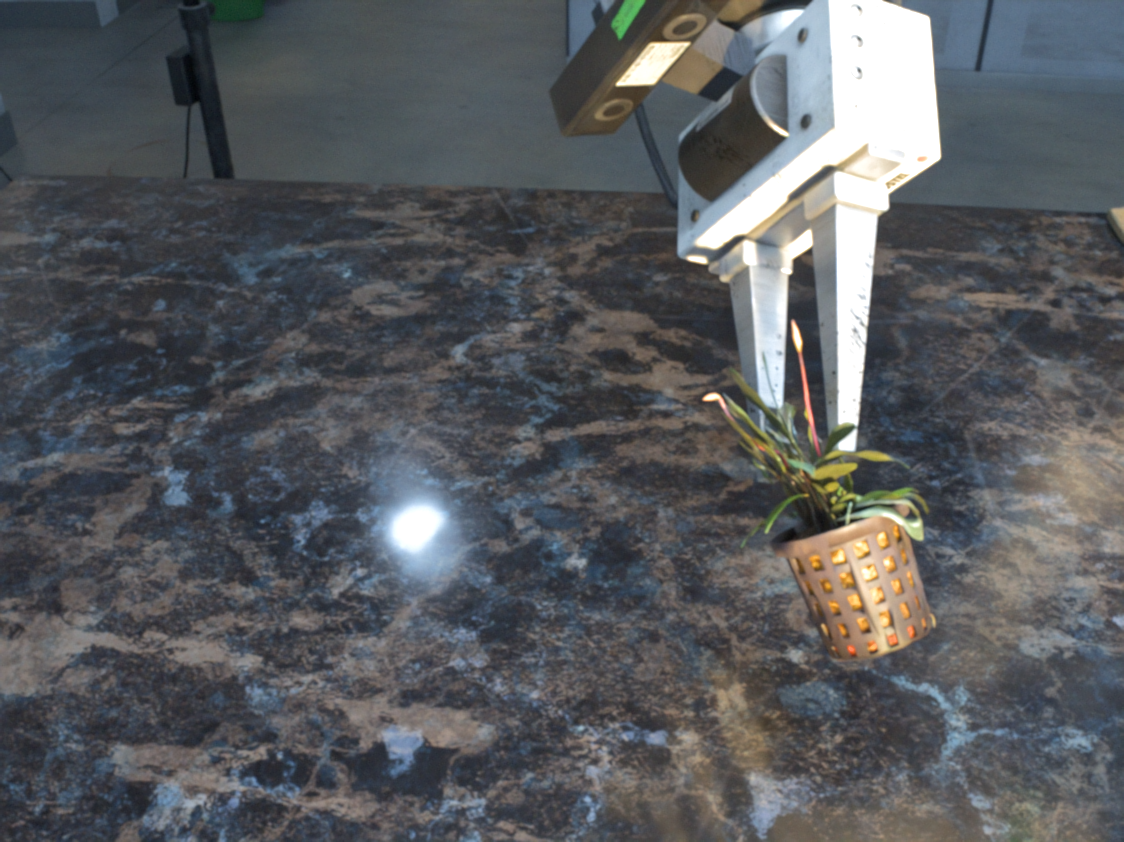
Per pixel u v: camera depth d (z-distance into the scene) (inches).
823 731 20.19
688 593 23.04
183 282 33.71
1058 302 32.21
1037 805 18.83
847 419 17.30
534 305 32.34
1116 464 26.21
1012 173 118.51
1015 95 137.13
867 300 17.74
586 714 20.58
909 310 31.91
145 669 21.52
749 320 19.93
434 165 121.29
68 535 24.64
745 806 18.96
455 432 27.52
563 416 28.00
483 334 31.11
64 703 20.85
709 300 32.45
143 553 24.16
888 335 30.85
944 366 29.60
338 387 29.13
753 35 19.60
